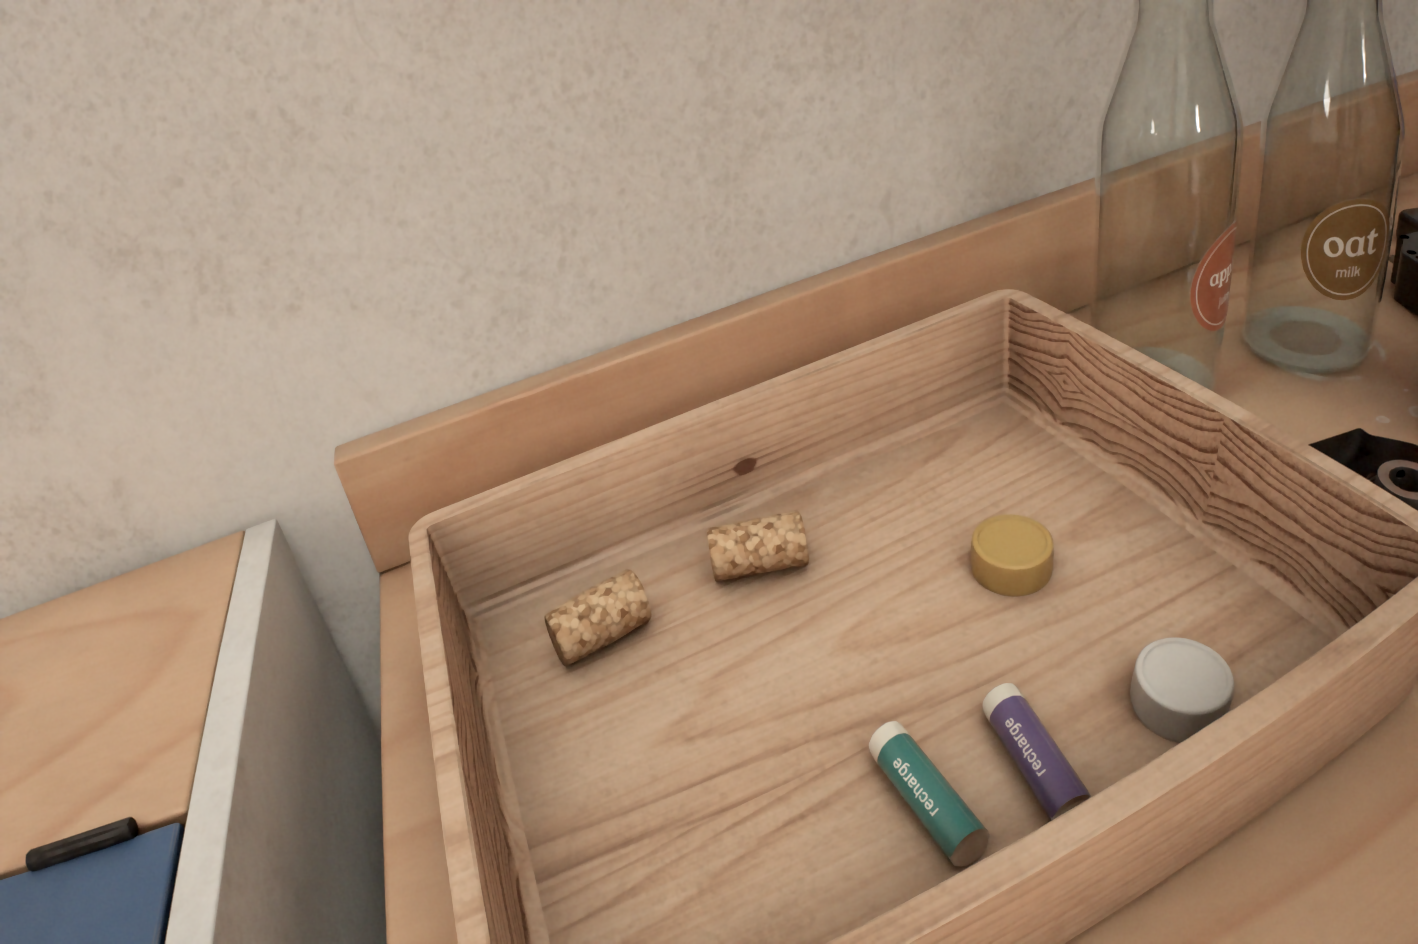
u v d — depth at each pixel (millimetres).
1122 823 203
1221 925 223
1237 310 476
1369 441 322
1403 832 221
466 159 417
